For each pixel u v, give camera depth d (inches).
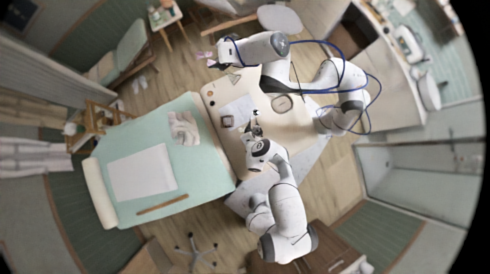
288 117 32.78
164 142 33.14
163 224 54.80
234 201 38.99
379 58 30.51
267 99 33.34
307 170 38.97
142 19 44.25
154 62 62.12
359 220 41.36
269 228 20.27
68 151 27.86
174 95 59.84
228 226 53.98
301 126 32.47
